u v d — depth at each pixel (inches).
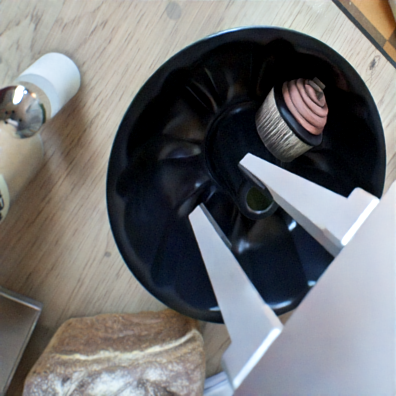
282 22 13.80
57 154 13.23
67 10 11.88
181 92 13.32
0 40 11.67
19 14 11.57
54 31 11.97
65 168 13.46
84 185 13.84
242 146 12.85
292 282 14.67
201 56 10.42
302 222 5.67
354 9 45.55
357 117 12.90
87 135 13.28
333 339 3.35
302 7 13.82
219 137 14.05
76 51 12.32
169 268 13.20
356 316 3.39
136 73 13.04
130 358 13.75
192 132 14.02
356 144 14.21
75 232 14.33
